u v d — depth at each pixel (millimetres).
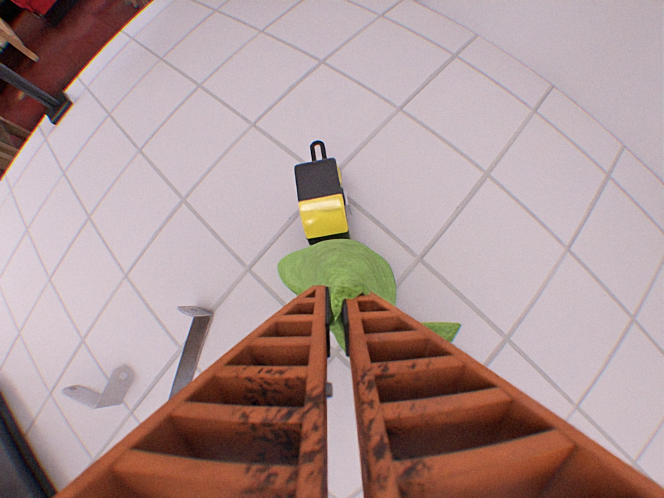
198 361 318
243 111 361
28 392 345
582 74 271
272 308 318
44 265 373
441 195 314
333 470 283
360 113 341
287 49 371
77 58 1511
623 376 255
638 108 244
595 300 274
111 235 360
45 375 344
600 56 237
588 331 270
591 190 292
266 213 335
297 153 342
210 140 361
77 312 351
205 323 321
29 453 323
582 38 238
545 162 305
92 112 409
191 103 376
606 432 247
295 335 75
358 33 362
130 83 405
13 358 358
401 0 366
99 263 357
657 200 277
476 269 298
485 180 311
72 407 331
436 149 323
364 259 142
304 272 205
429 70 340
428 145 325
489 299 292
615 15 194
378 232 317
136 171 370
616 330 265
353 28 365
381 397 53
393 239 314
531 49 299
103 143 391
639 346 257
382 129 334
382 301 83
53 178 399
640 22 181
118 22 1509
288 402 54
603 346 264
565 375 267
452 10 334
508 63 330
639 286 267
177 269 338
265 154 347
